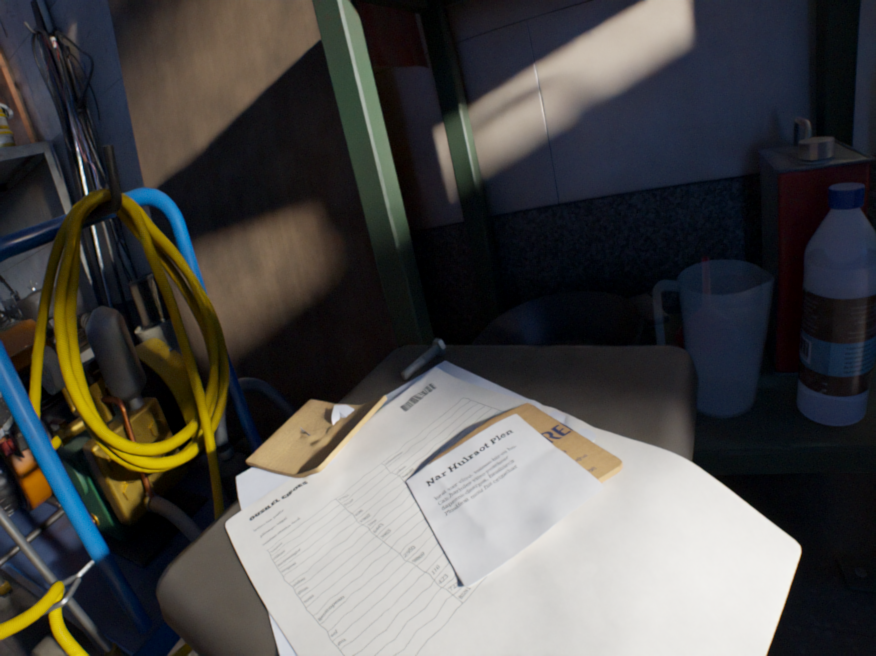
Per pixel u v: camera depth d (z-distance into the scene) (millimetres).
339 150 839
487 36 801
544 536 226
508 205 907
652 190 781
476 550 229
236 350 1116
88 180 1458
